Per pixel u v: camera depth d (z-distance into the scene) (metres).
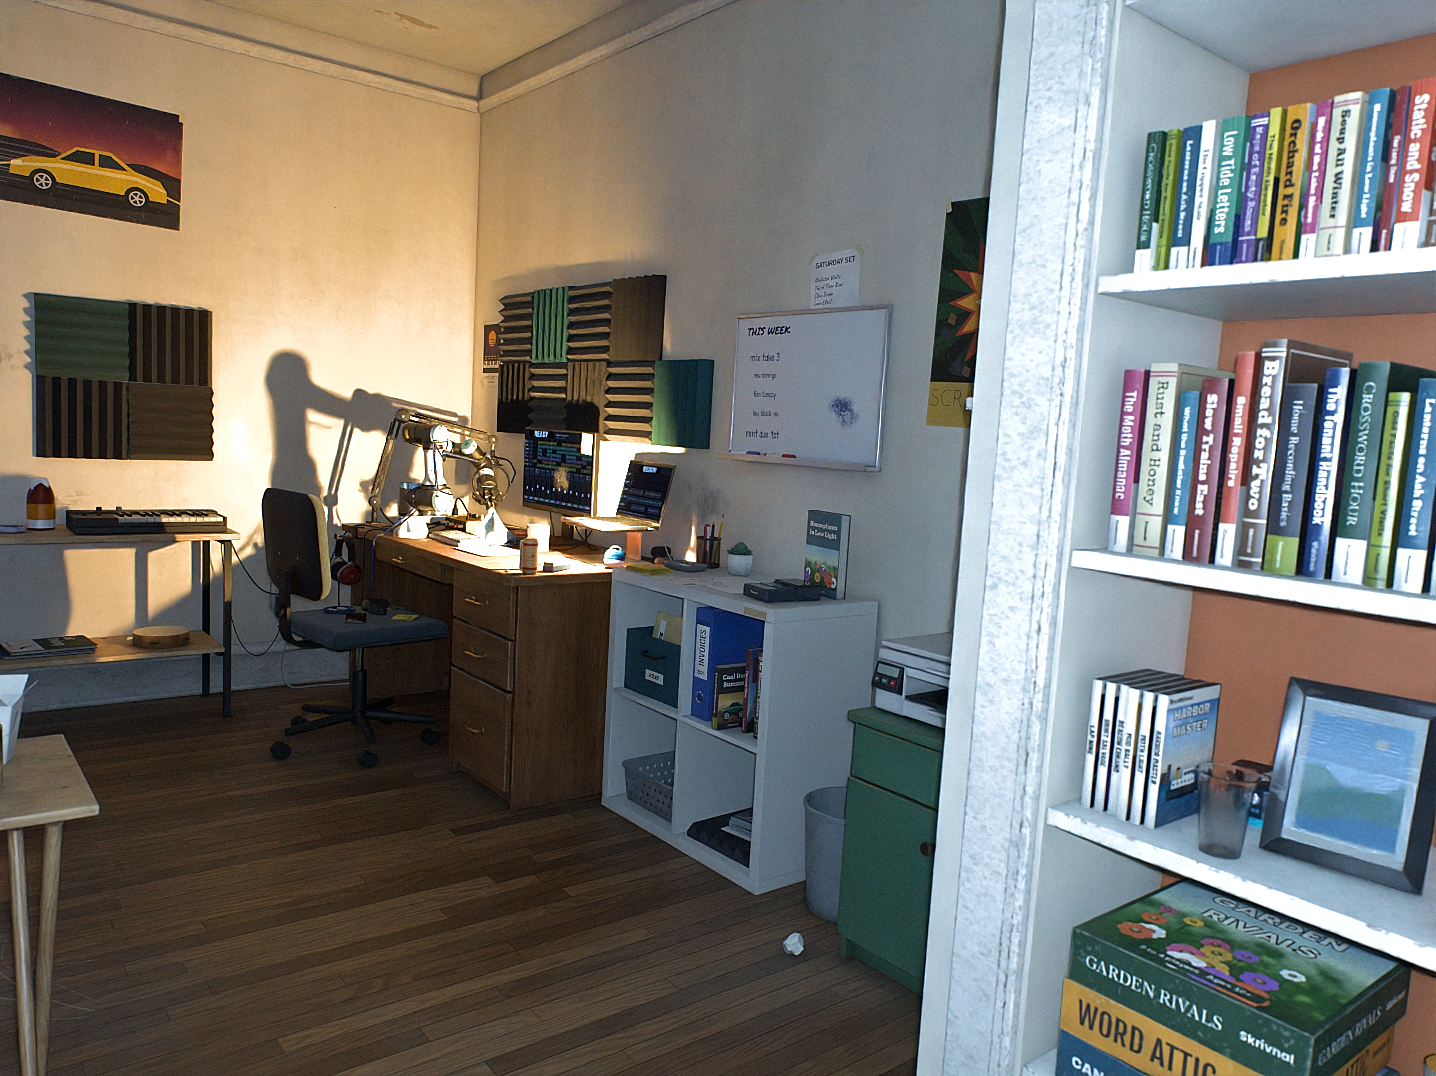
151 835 2.931
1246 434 1.204
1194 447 1.256
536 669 3.261
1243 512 1.223
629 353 3.847
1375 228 1.101
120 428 4.031
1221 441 1.221
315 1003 2.156
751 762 3.219
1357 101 1.100
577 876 2.826
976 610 1.440
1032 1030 1.411
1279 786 1.252
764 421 3.300
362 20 4.180
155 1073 1.904
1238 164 1.201
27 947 1.598
